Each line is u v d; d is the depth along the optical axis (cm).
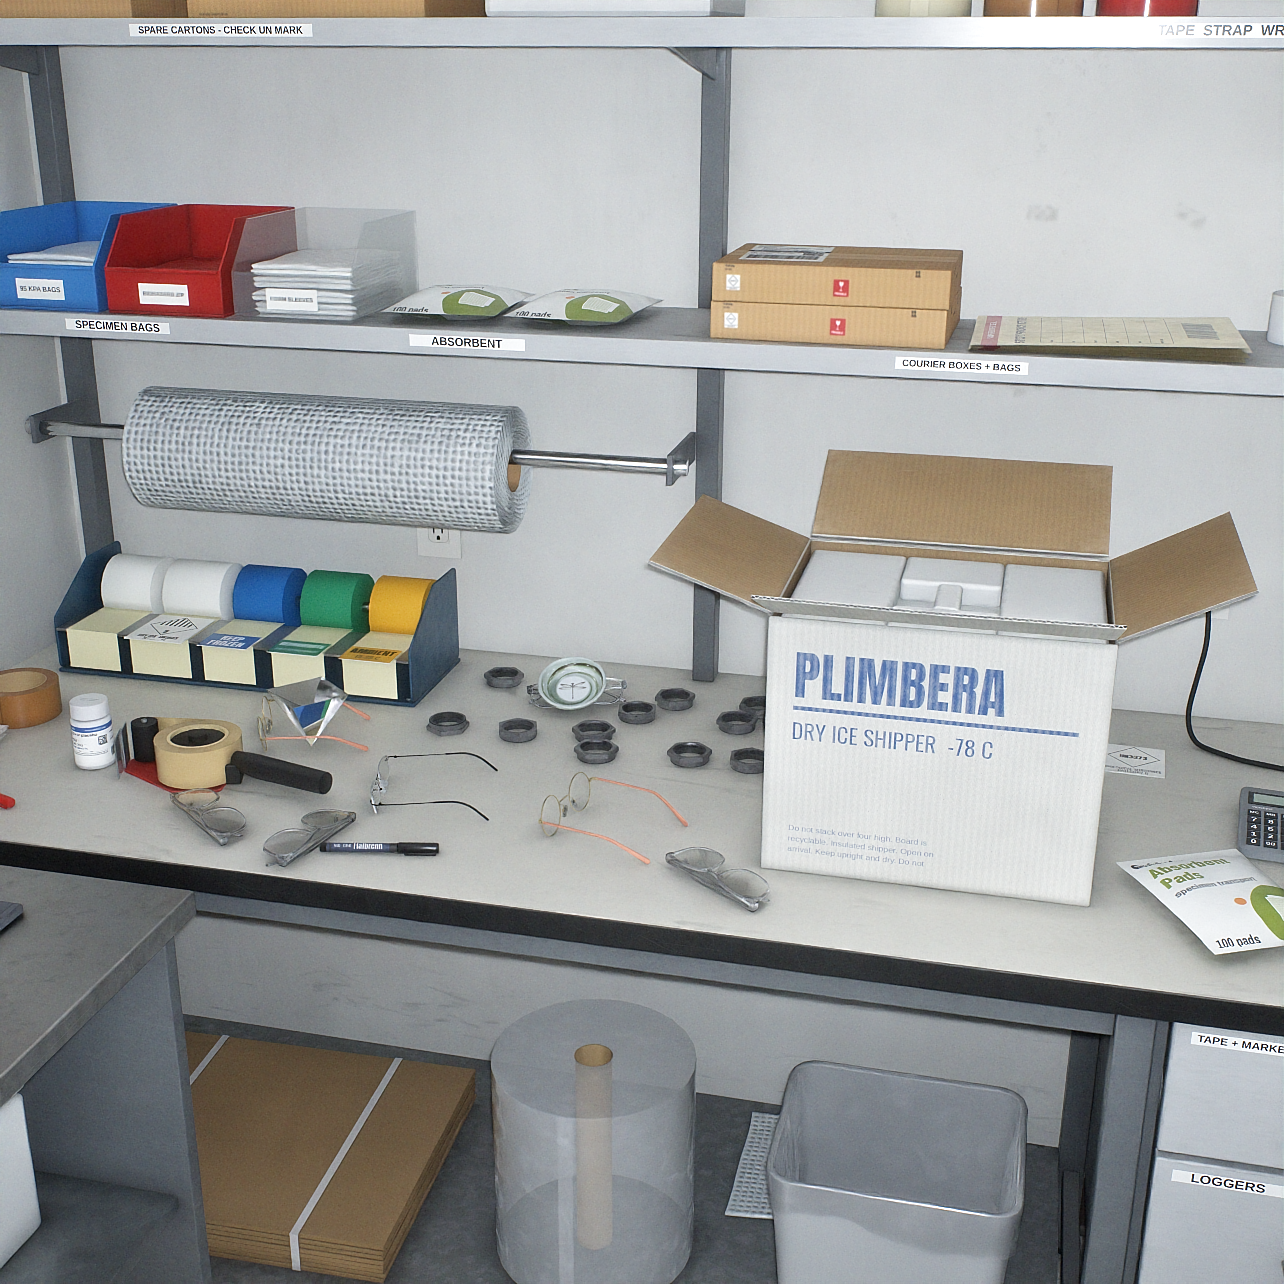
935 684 169.3
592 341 194.7
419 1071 256.5
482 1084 263.3
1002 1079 251.5
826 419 223.4
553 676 227.4
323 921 185.3
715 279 191.5
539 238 224.8
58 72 231.2
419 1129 242.7
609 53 214.1
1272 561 215.2
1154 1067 165.2
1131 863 179.9
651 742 214.7
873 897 175.6
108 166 236.8
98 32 196.9
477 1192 238.4
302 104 226.6
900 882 178.0
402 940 270.5
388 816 193.8
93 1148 190.3
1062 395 214.6
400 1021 276.3
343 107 225.3
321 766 207.2
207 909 188.8
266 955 278.6
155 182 235.9
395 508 216.4
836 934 168.2
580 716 223.0
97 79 232.7
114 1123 188.1
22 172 237.3
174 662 232.5
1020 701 167.6
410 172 226.1
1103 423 214.6
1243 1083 161.2
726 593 172.5
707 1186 239.8
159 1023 181.3
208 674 231.8
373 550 247.3
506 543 241.5
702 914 172.0
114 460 253.1
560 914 172.2
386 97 223.4
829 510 200.0
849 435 223.4
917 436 221.2
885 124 208.7
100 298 211.8
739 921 170.7
